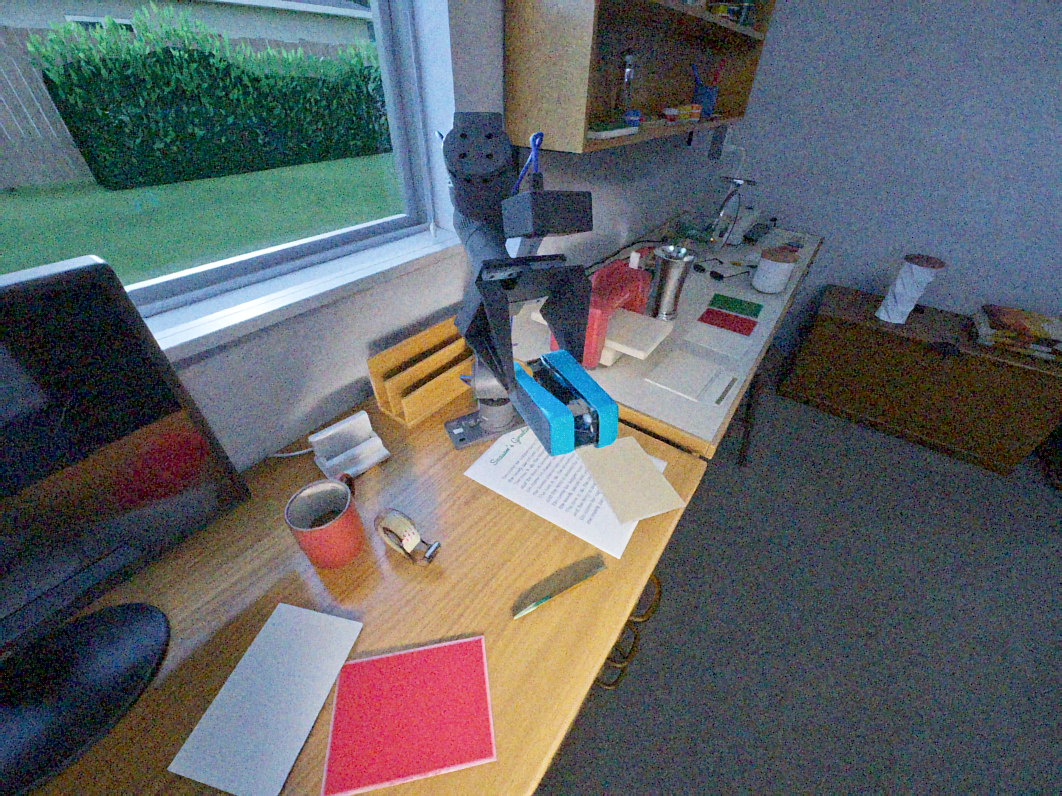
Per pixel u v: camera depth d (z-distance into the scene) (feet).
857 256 6.508
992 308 5.248
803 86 5.919
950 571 4.434
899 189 5.844
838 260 6.682
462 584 1.750
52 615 1.242
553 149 2.700
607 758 3.164
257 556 1.830
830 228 6.542
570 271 1.374
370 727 1.348
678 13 3.050
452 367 2.820
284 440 2.415
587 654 1.545
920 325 5.646
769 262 3.966
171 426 1.333
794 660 3.728
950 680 3.605
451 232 2.979
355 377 2.660
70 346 1.065
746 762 3.154
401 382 2.480
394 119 2.611
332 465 2.116
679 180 6.037
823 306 6.058
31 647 1.315
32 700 1.335
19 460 1.060
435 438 2.449
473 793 1.234
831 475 5.512
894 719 3.377
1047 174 4.972
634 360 3.105
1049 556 4.587
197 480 1.465
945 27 4.896
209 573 1.762
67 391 1.092
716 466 5.607
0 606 1.129
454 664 1.501
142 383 1.226
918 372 5.593
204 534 1.910
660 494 2.132
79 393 1.114
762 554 4.571
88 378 1.118
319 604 1.670
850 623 3.991
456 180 1.170
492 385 2.196
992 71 4.846
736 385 2.876
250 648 1.525
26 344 0.997
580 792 3.007
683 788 3.031
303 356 2.311
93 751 1.283
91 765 1.256
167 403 1.300
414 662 1.503
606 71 3.420
